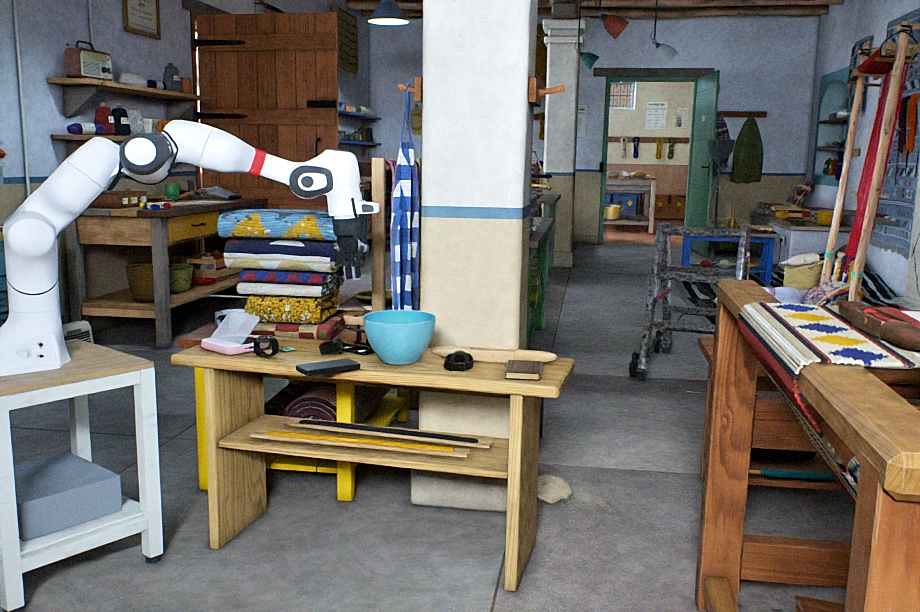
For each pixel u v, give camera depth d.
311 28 5.756
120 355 2.188
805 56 9.802
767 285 7.284
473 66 2.355
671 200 14.534
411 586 2.117
